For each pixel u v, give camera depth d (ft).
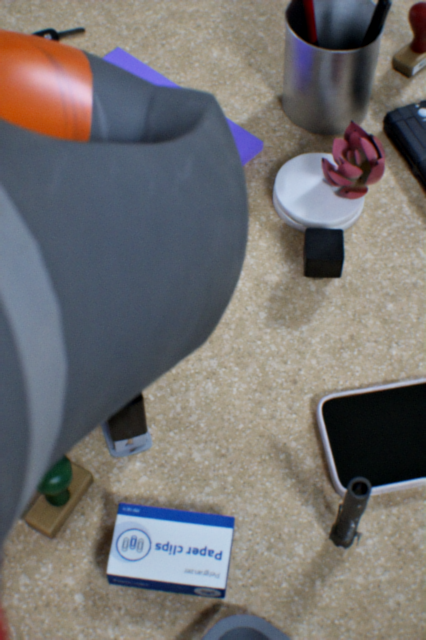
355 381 2.426
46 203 0.838
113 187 0.952
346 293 2.560
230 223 1.175
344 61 2.596
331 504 2.259
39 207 0.824
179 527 2.159
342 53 2.565
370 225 2.673
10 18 3.132
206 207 1.108
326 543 2.209
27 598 2.147
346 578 2.164
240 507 2.259
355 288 2.567
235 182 1.227
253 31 3.078
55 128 1.187
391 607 2.125
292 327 2.509
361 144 2.538
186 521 2.166
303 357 2.463
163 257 1.003
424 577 2.159
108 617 2.124
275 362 2.457
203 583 2.090
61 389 0.797
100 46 3.050
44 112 1.188
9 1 3.178
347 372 2.439
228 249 1.168
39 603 2.141
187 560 2.118
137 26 3.096
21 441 0.676
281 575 2.171
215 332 2.504
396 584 2.153
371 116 2.882
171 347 1.075
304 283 2.577
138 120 1.242
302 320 2.519
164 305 1.013
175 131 1.214
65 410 0.847
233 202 1.199
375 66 2.714
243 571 2.178
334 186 2.673
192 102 1.273
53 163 0.886
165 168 1.055
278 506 2.259
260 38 3.060
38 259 0.776
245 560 2.191
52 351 0.767
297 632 2.100
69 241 0.853
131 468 2.313
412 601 2.130
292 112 2.835
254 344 2.484
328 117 2.777
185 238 1.049
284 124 2.867
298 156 2.729
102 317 0.899
